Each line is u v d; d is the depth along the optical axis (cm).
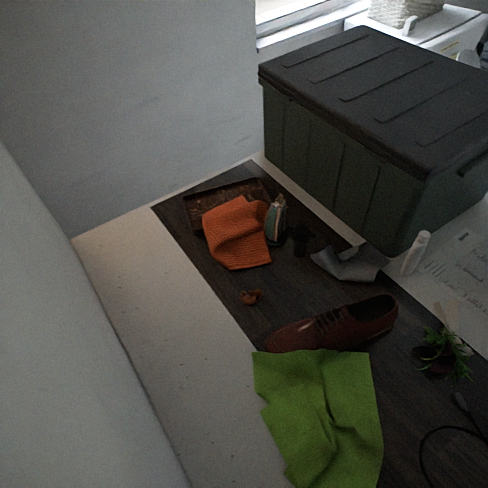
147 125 204.7
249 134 251.4
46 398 23.2
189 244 101.6
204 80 207.0
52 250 62.4
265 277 93.1
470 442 68.1
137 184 225.5
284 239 98.8
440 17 222.8
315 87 91.2
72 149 189.8
